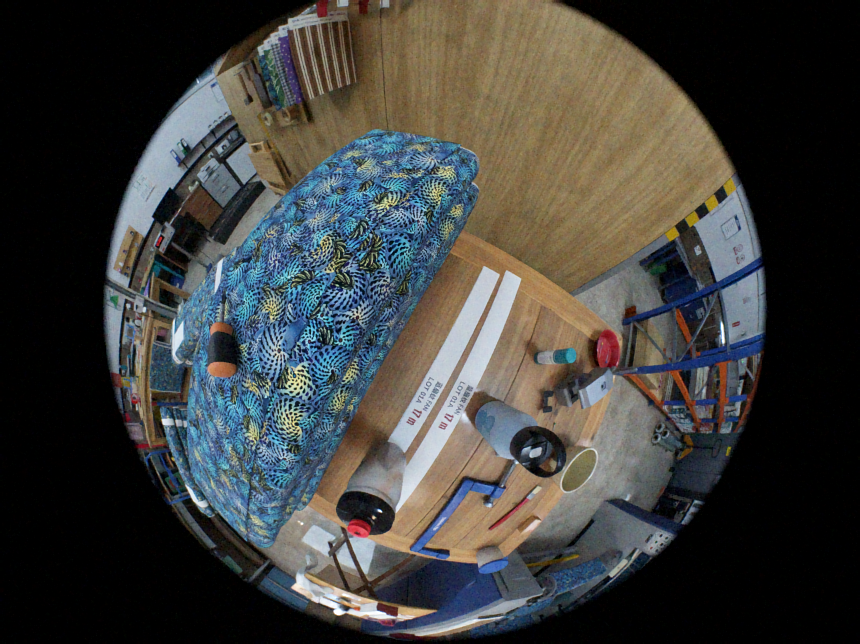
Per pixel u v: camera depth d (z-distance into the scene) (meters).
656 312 0.834
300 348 0.124
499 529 0.220
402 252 0.167
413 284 0.235
